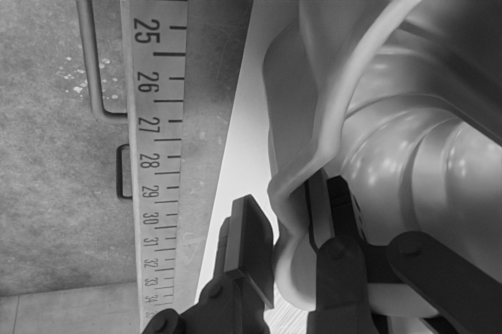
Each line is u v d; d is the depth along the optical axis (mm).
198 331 123
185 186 261
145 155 235
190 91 212
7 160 1402
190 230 293
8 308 1900
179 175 251
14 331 1840
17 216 1592
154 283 330
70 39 1159
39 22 1111
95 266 1911
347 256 117
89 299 1975
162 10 180
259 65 209
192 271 331
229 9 187
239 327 121
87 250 1819
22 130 1332
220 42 197
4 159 1397
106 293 2004
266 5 188
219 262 149
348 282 111
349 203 139
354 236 128
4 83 1211
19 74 1201
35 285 1920
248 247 145
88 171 1505
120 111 1353
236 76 212
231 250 144
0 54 1151
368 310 106
